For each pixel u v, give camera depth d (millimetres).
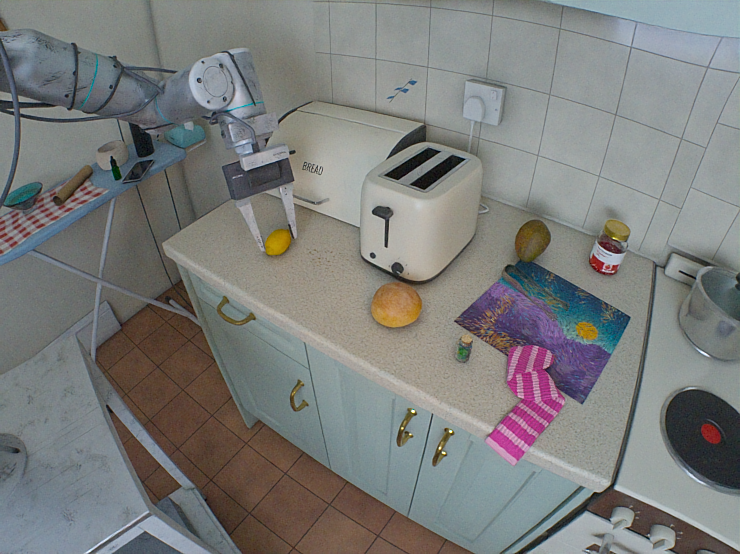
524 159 936
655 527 477
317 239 912
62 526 432
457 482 818
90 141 1425
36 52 447
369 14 933
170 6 1310
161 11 1354
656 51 622
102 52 1300
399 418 773
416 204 691
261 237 846
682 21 384
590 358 654
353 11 951
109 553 444
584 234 935
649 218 820
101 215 1606
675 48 599
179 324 1914
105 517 448
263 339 935
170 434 1464
